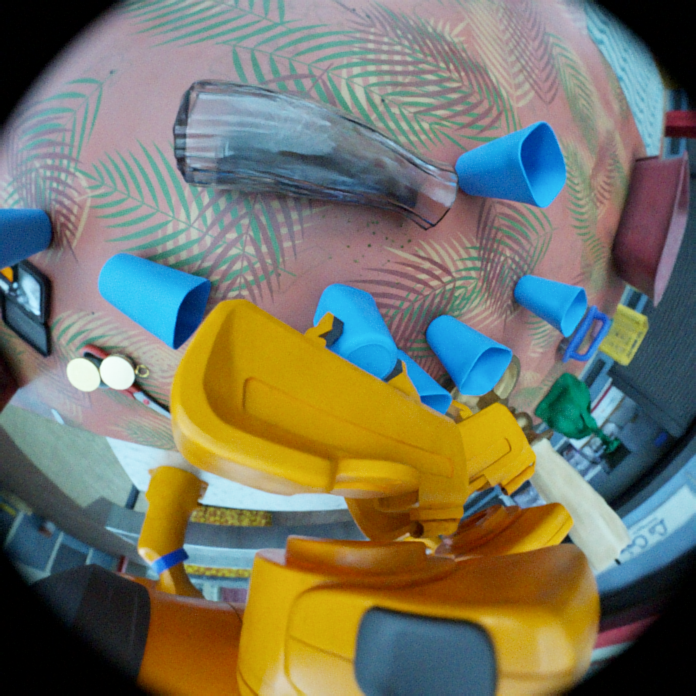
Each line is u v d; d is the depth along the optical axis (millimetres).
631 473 2548
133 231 140
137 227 140
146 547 225
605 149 185
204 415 52
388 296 246
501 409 203
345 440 92
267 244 188
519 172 112
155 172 122
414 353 299
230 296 202
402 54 113
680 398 1184
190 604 50
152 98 84
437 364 322
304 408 88
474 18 82
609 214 263
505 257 257
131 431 248
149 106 87
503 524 110
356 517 142
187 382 54
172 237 157
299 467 59
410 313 265
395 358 164
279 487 68
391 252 221
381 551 54
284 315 228
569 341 408
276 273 204
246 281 200
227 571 1461
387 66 119
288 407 84
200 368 60
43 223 80
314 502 635
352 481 82
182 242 163
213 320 76
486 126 163
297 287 216
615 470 2986
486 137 170
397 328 271
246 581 1440
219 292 197
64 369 165
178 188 138
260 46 88
